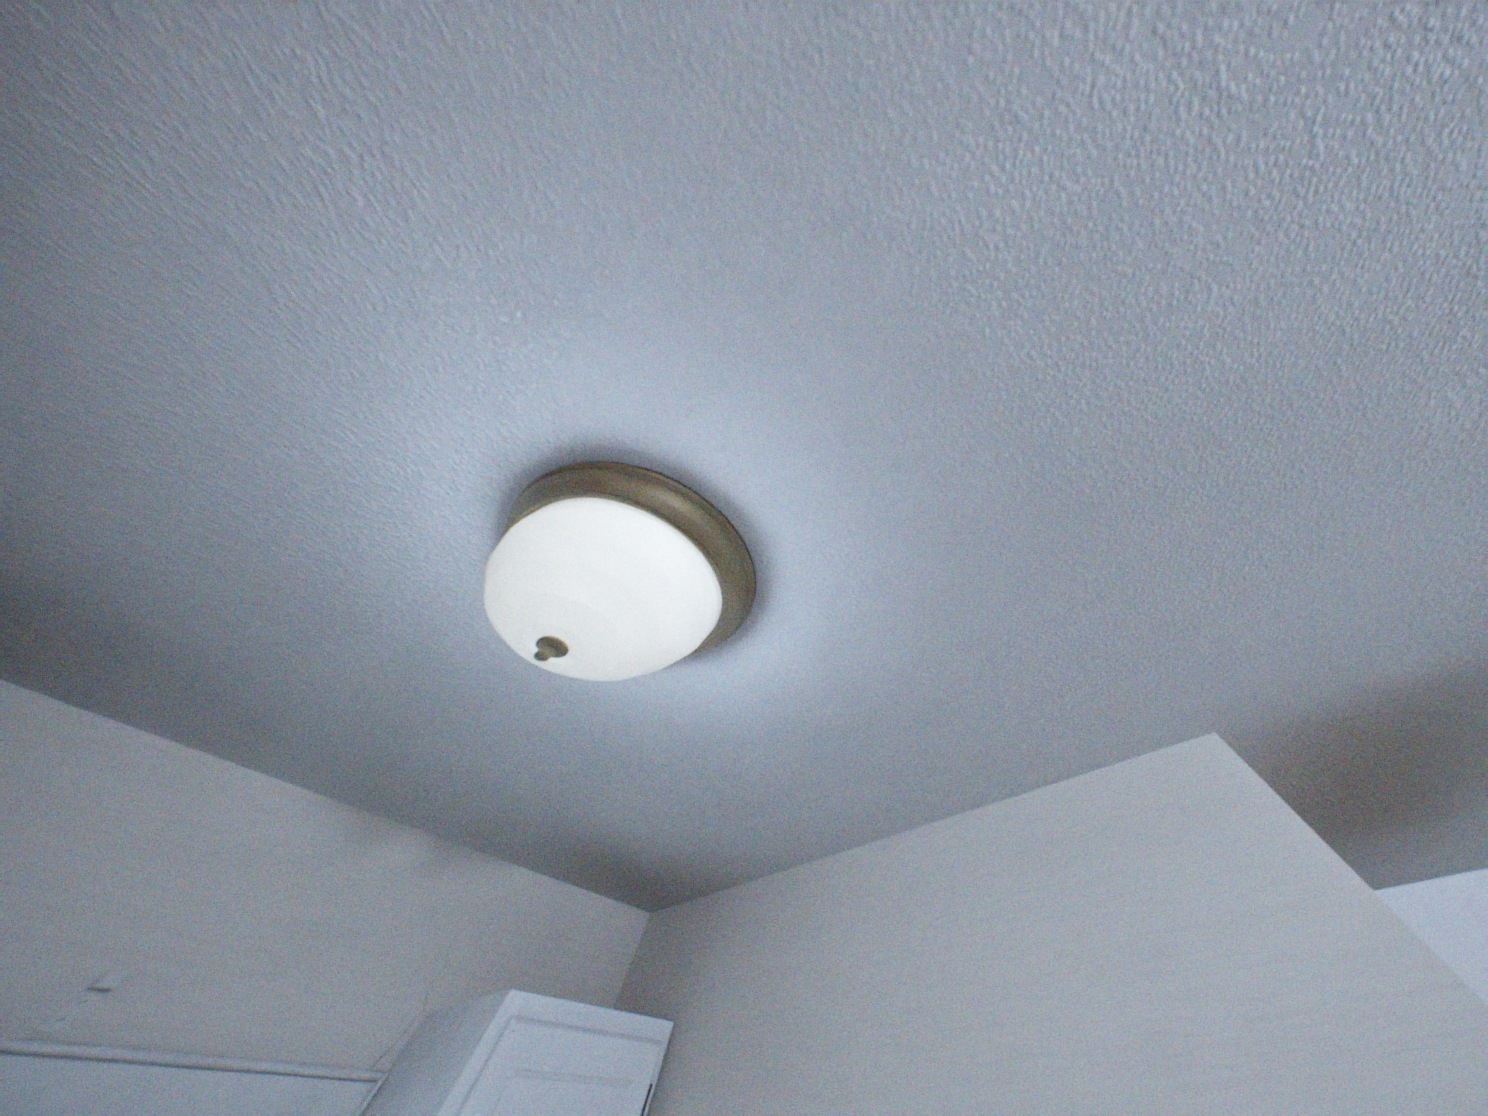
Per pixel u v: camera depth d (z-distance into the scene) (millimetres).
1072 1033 479
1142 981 481
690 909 937
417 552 423
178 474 372
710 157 267
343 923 625
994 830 707
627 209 280
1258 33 244
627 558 329
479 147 262
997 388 351
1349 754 689
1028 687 570
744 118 258
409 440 361
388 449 365
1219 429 376
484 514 402
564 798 695
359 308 307
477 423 355
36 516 390
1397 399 366
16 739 497
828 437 370
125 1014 473
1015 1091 468
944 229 291
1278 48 248
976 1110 473
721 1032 691
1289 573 471
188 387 333
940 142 266
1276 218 293
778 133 262
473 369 331
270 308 305
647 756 634
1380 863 953
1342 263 309
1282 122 266
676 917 941
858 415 360
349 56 239
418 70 243
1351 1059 375
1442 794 776
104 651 485
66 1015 448
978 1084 487
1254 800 552
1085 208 287
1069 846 628
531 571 306
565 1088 576
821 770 670
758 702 571
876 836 805
